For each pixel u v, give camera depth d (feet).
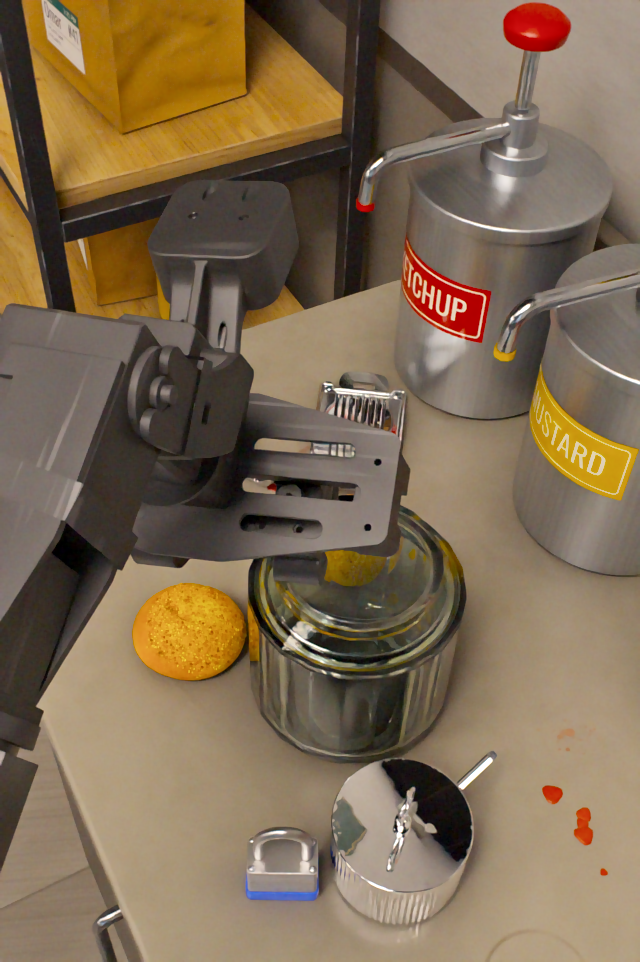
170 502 1.260
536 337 2.810
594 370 2.264
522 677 2.488
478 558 2.706
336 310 3.304
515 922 2.129
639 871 2.202
